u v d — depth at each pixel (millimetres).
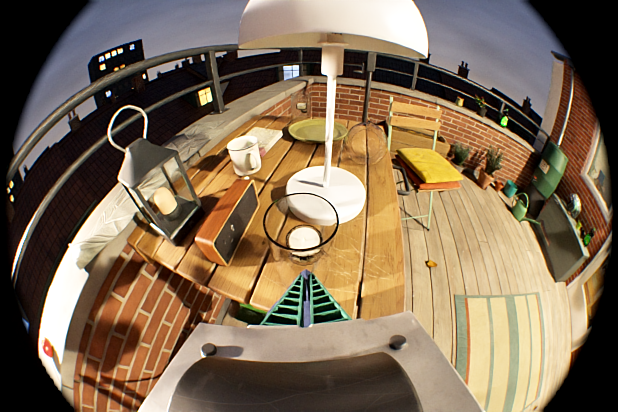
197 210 337
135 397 202
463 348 629
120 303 285
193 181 450
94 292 196
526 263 890
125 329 281
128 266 329
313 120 683
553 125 722
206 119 736
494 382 376
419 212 1373
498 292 807
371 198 395
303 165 483
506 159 1465
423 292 924
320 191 375
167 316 467
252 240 321
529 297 668
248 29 120
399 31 97
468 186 1651
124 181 202
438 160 913
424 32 108
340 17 91
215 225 252
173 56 400
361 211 368
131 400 177
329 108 262
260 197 398
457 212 1368
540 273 763
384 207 376
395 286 258
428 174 809
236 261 291
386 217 356
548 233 879
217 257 256
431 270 1017
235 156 413
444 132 1654
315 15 92
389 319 61
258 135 580
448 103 1392
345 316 90
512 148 1324
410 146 1635
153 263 387
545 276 714
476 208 1403
